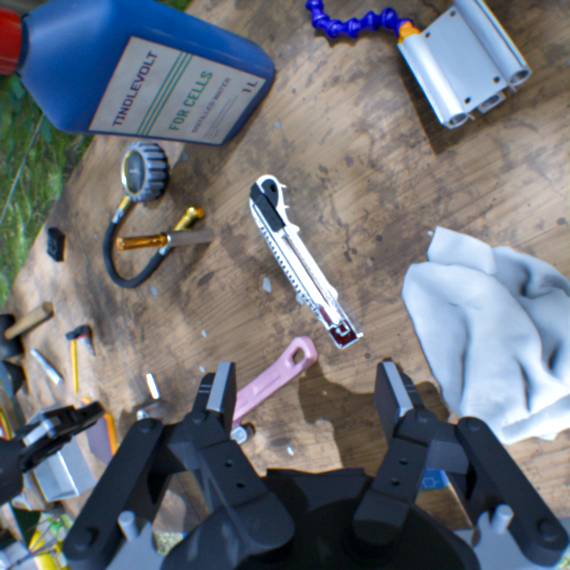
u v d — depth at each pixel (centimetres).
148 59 24.8
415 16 27.4
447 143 28.1
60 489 93.3
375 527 9.0
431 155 29.0
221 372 17.0
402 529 9.8
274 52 34.9
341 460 38.5
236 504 9.9
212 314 45.2
